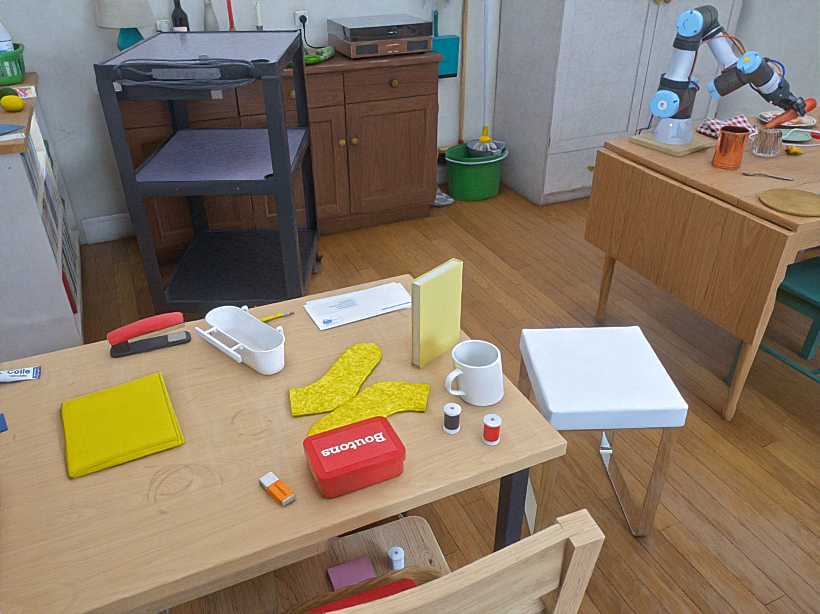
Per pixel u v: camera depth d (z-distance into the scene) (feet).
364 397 3.669
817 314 6.494
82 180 10.525
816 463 6.580
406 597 1.878
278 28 10.632
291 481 3.172
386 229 11.445
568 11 10.466
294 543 2.908
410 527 4.085
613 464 6.552
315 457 3.089
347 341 4.196
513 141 12.598
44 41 9.423
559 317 8.947
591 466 6.560
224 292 8.315
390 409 3.583
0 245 7.111
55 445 3.397
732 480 6.390
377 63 9.958
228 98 9.375
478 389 3.547
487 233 11.273
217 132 8.959
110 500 3.078
